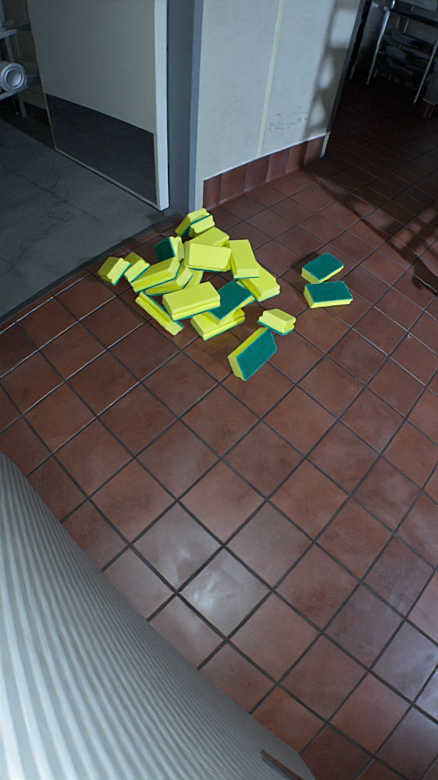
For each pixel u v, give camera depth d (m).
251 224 1.456
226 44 0.922
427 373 1.166
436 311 1.319
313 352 1.159
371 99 2.645
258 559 0.849
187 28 0.811
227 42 0.918
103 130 1.317
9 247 1.298
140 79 1.003
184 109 1.048
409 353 1.199
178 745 0.276
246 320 1.197
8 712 0.147
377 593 0.823
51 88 1.337
